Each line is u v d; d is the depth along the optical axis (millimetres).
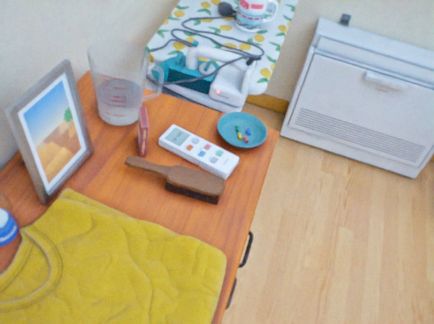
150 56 1372
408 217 2283
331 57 2140
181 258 834
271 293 1895
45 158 875
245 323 1793
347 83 2184
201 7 1588
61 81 870
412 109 2179
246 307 1838
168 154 1037
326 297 1922
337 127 2356
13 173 937
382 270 2054
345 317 1876
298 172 2366
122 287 793
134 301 776
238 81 1243
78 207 864
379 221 2237
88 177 960
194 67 1244
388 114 2230
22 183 925
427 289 2026
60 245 833
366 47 2104
